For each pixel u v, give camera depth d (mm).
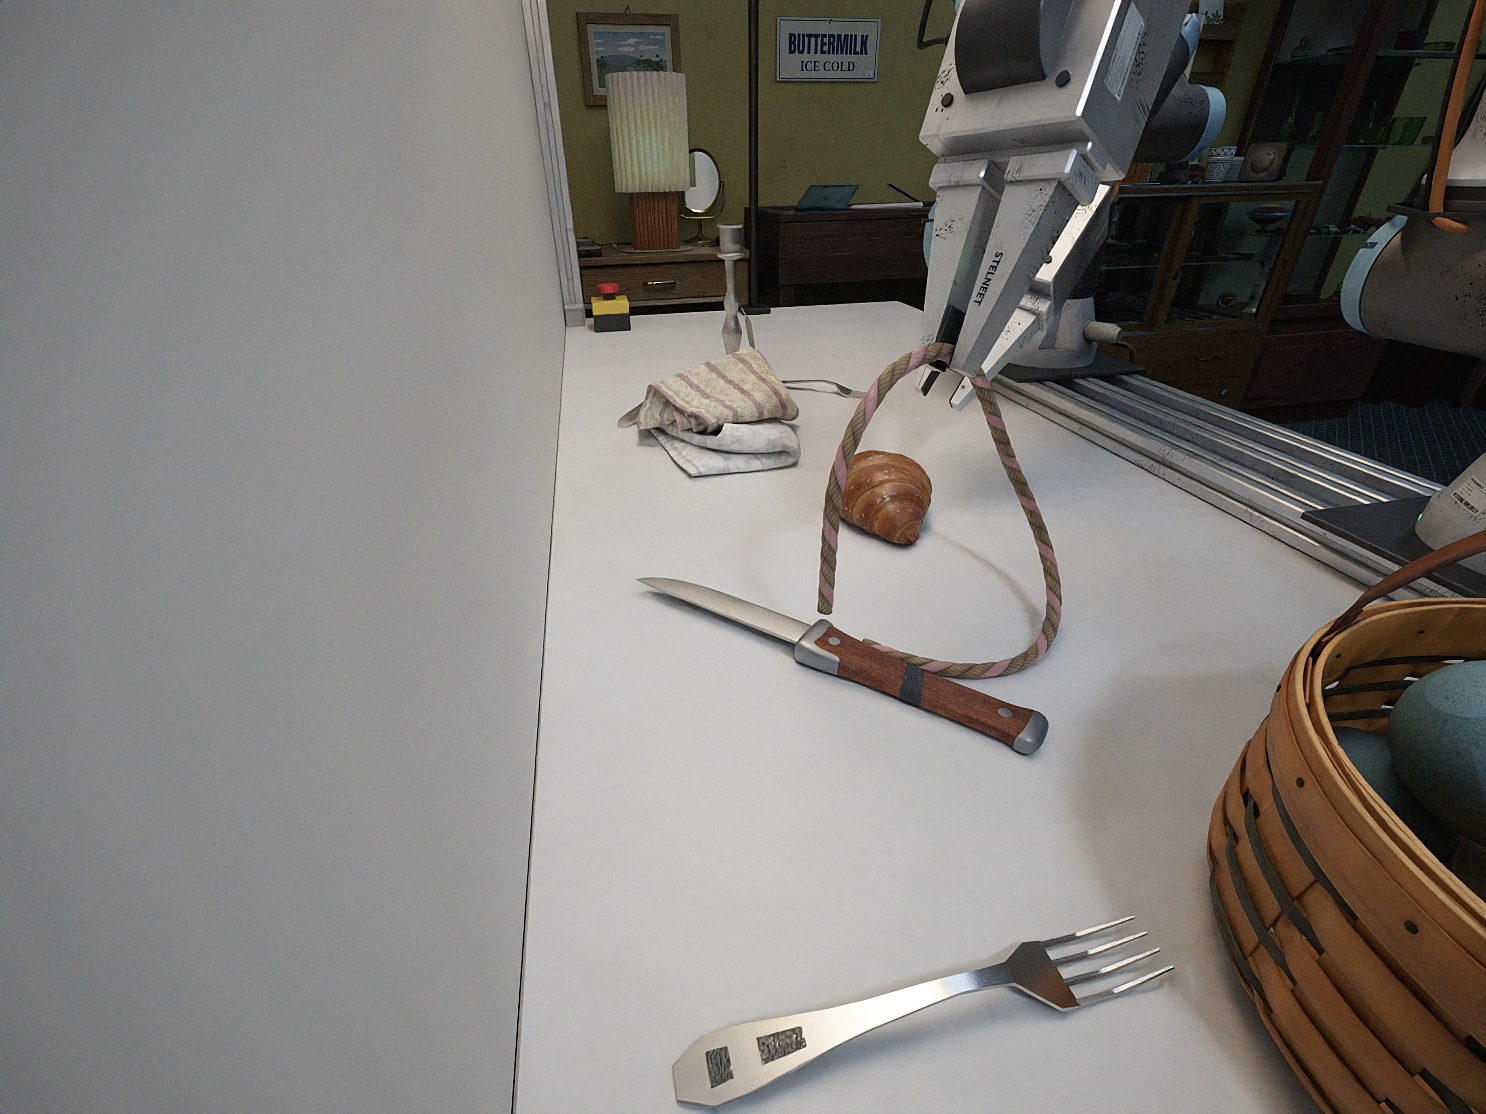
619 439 748
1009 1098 214
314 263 138
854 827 303
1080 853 289
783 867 286
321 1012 106
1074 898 272
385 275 186
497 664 275
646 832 303
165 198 91
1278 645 410
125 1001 68
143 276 85
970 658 405
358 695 135
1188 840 294
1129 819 304
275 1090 92
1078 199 316
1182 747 340
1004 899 272
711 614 450
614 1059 225
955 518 566
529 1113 213
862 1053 225
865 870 284
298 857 105
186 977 77
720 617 447
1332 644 245
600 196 2263
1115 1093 214
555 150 1192
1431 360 3018
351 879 122
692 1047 224
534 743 344
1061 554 511
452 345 262
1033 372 824
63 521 68
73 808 65
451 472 236
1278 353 2706
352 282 159
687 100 2179
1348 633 251
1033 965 243
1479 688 210
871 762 336
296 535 117
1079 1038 228
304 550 119
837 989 243
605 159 2212
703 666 403
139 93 88
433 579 198
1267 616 437
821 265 2064
